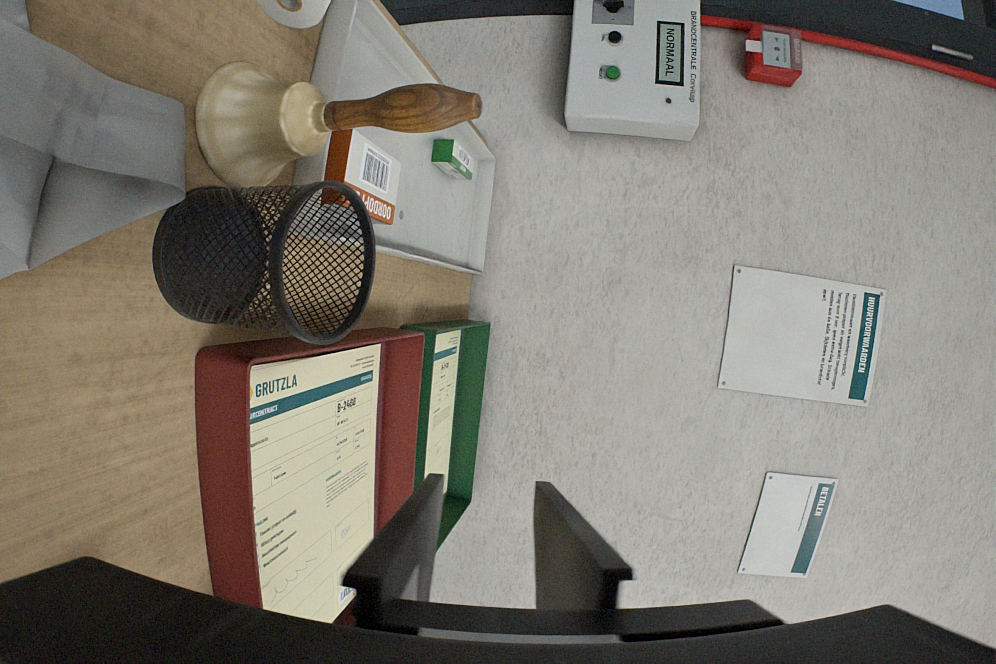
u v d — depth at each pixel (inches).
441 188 21.72
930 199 21.76
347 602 16.34
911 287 22.63
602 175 27.44
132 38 5.67
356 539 16.89
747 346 25.73
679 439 27.29
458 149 20.16
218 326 9.38
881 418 23.65
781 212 24.73
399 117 7.67
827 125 23.37
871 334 23.49
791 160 24.26
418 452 19.51
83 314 5.97
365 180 12.69
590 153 27.51
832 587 24.83
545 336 29.05
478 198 27.41
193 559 8.75
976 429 21.56
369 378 16.89
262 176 9.44
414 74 15.89
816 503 24.93
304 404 12.84
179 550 8.34
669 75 23.26
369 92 13.79
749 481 26.23
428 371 19.11
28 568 4.80
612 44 23.87
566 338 28.73
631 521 28.36
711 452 26.80
